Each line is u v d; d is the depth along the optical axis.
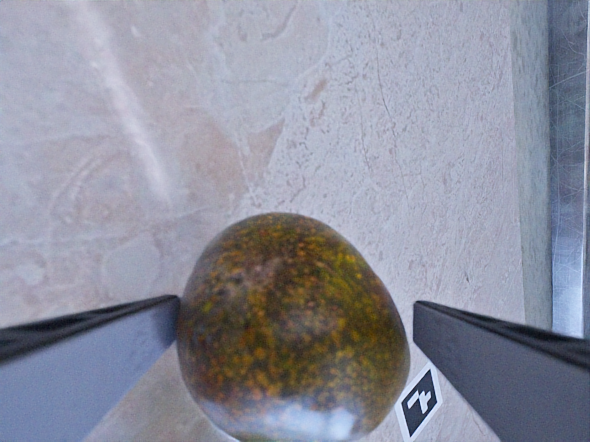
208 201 0.166
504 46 0.340
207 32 0.157
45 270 0.129
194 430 0.176
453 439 0.373
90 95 0.132
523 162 0.516
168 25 0.146
